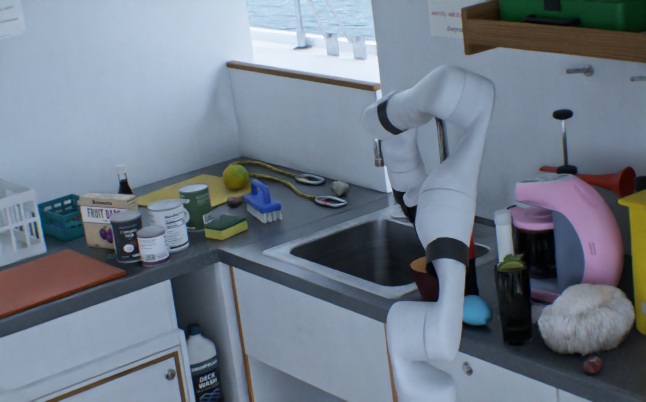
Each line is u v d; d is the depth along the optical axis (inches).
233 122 160.84
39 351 118.79
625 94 110.73
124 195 132.24
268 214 135.81
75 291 122.54
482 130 86.90
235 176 146.64
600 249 101.52
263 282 123.98
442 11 125.84
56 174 148.20
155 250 126.50
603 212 101.82
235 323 130.88
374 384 113.80
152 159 155.08
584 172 116.88
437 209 83.64
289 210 138.96
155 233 126.63
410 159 102.06
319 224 133.36
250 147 159.80
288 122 151.80
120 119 151.76
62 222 137.55
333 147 146.08
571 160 117.73
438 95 87.01
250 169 155.92
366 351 113.40
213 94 158.52
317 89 145.50
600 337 95.87
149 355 124.69
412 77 132.03
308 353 121.02
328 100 144.43
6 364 117.11
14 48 142.87
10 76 143.13
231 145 161.22
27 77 144.29
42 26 144.34
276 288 122.40
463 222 83.65
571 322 95.65
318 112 146.54
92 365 120.94
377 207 136.43
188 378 127.34
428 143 132.85
